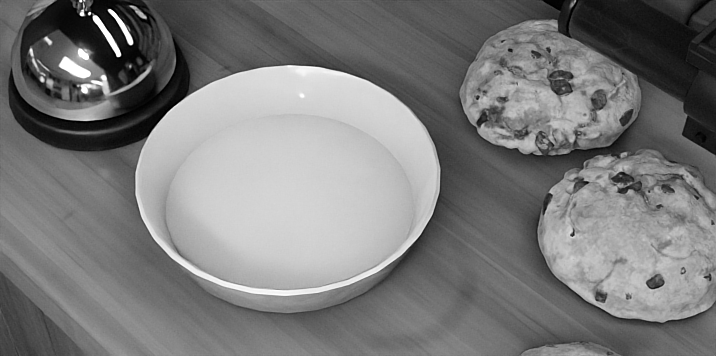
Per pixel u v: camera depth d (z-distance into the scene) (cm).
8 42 58.6
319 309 47.8
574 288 48.3
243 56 58.0
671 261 46.7
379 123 53.3
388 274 48.6
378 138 53.6
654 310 47.1
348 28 59.4
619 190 49.0
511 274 49.3
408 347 47.0
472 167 53.3
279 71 53.7
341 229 50.3
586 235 47.9
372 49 58.4
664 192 48.2
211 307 48.2
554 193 50.2
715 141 38.5
